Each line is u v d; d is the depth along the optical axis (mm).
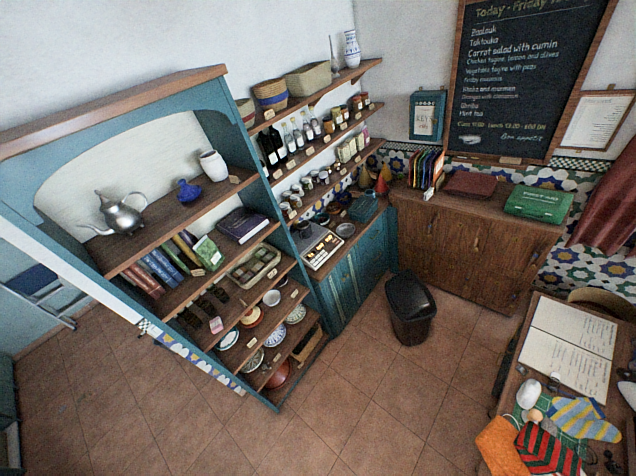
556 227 1360
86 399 2312
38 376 2615
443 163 1910
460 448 1543
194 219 945
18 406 2414
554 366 1101
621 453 893
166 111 771
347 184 2210
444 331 2059
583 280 1819
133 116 716
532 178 1607
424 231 1948
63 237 794
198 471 1743
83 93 857
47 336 2952
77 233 949
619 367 1063
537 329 1220
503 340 1919
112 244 913
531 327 1232
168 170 1112
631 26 1043
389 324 2202
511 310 1903
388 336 2129
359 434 1697
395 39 1591
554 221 1365
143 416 2091
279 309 1619
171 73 1016
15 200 602
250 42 1215
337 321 2044
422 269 2256
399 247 2251
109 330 2861
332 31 1564
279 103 1251
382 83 1815
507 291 1819
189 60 1053
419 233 1995
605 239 1532
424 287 1750
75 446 2038
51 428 2189
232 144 1079
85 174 915
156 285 1037
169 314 990
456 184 1730
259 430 1839
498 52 1326
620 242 1483
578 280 1841
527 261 1571
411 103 1685
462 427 1610
